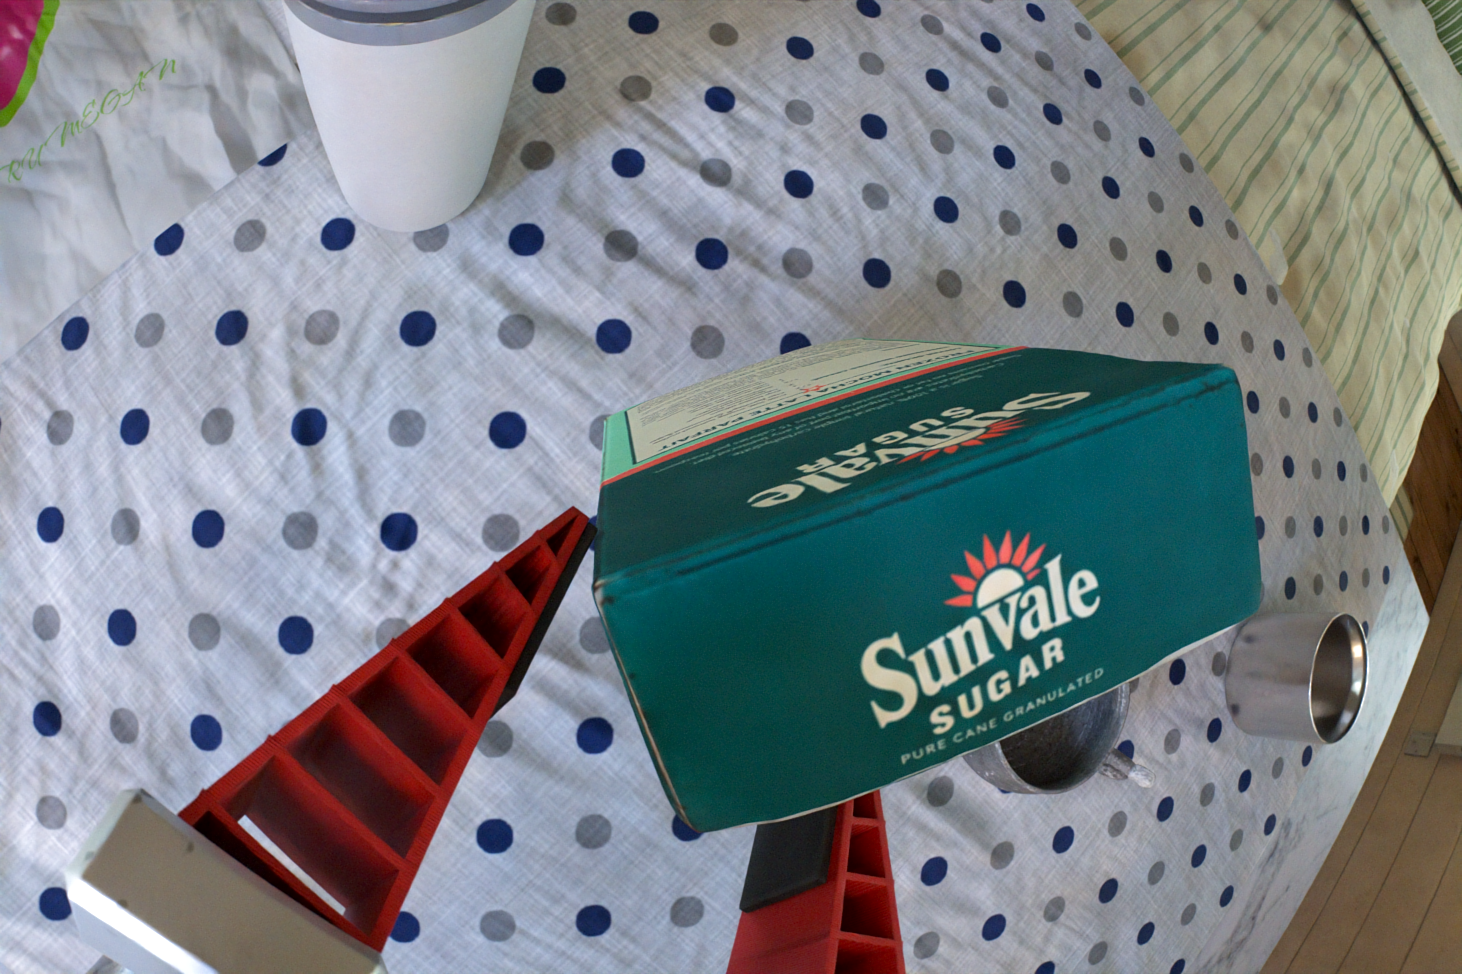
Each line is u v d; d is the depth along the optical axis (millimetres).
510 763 350
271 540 325
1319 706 468
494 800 346
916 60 454
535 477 365
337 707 78
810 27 433
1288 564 525
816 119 427
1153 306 496
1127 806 456
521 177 374
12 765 269
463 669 97
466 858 339
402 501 346
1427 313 1277
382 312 349
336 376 340
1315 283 1105
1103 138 499
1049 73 490
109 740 288
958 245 448
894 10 454
